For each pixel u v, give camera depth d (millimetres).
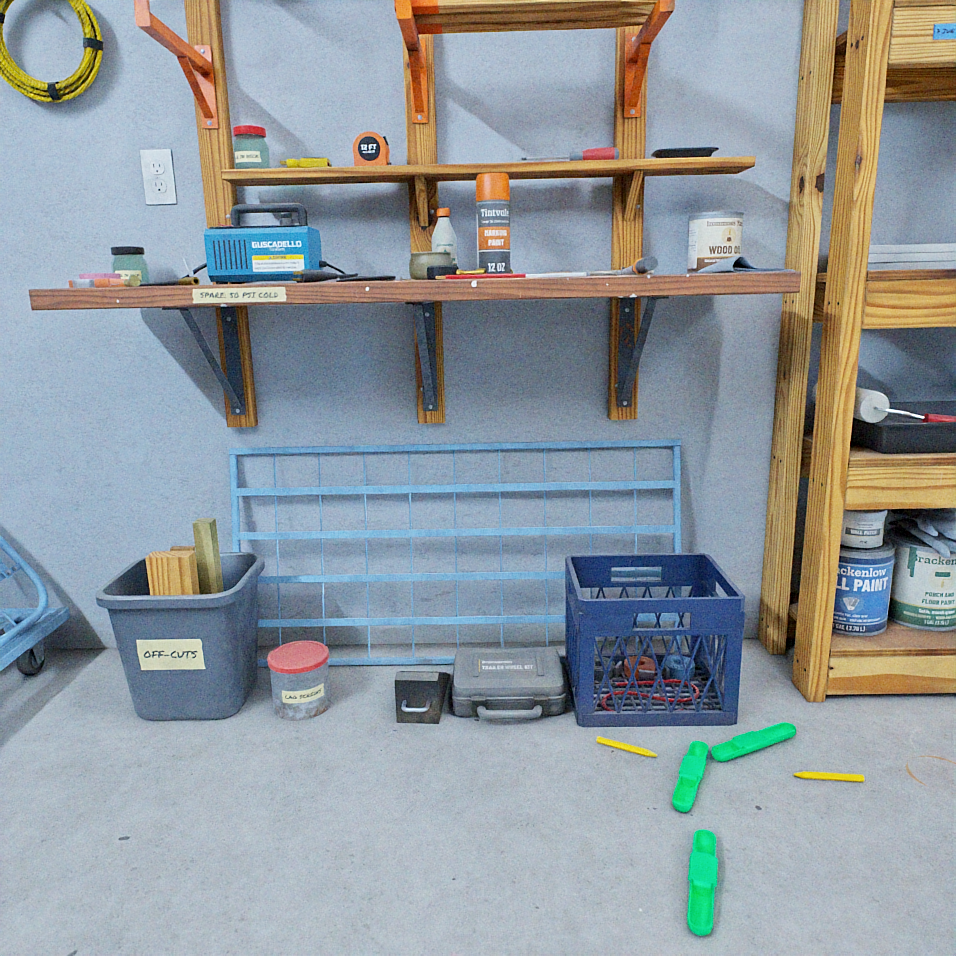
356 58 1613
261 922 1086
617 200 1639
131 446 1822
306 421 1802
